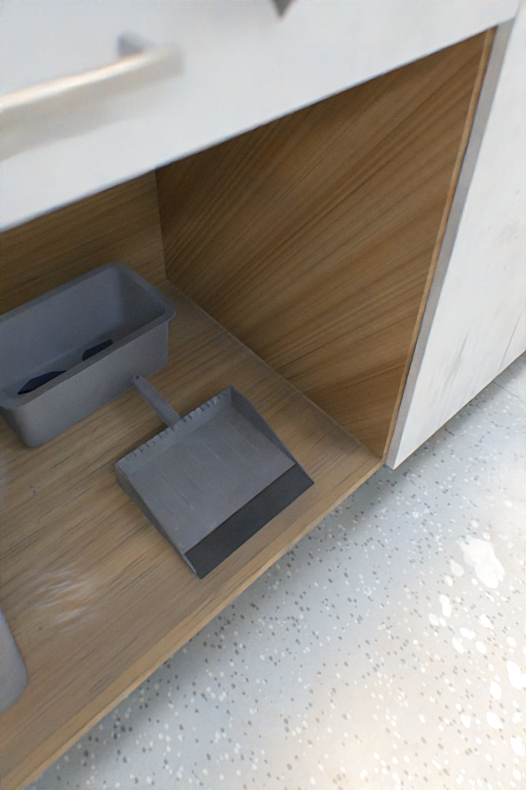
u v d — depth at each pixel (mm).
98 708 794
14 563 918
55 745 766
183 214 1197
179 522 968
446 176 727
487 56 642
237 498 1000
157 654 840
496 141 710
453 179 727
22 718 784
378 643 963
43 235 1106
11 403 956
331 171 859
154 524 960
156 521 945
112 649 843
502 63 634
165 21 349
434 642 968
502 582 1038
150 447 1024
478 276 886
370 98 759
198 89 388
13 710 790
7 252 1074
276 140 914
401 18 488
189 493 1003
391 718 894
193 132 402
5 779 742
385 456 1071
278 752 860
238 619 979
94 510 981
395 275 855
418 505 1130
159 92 369
